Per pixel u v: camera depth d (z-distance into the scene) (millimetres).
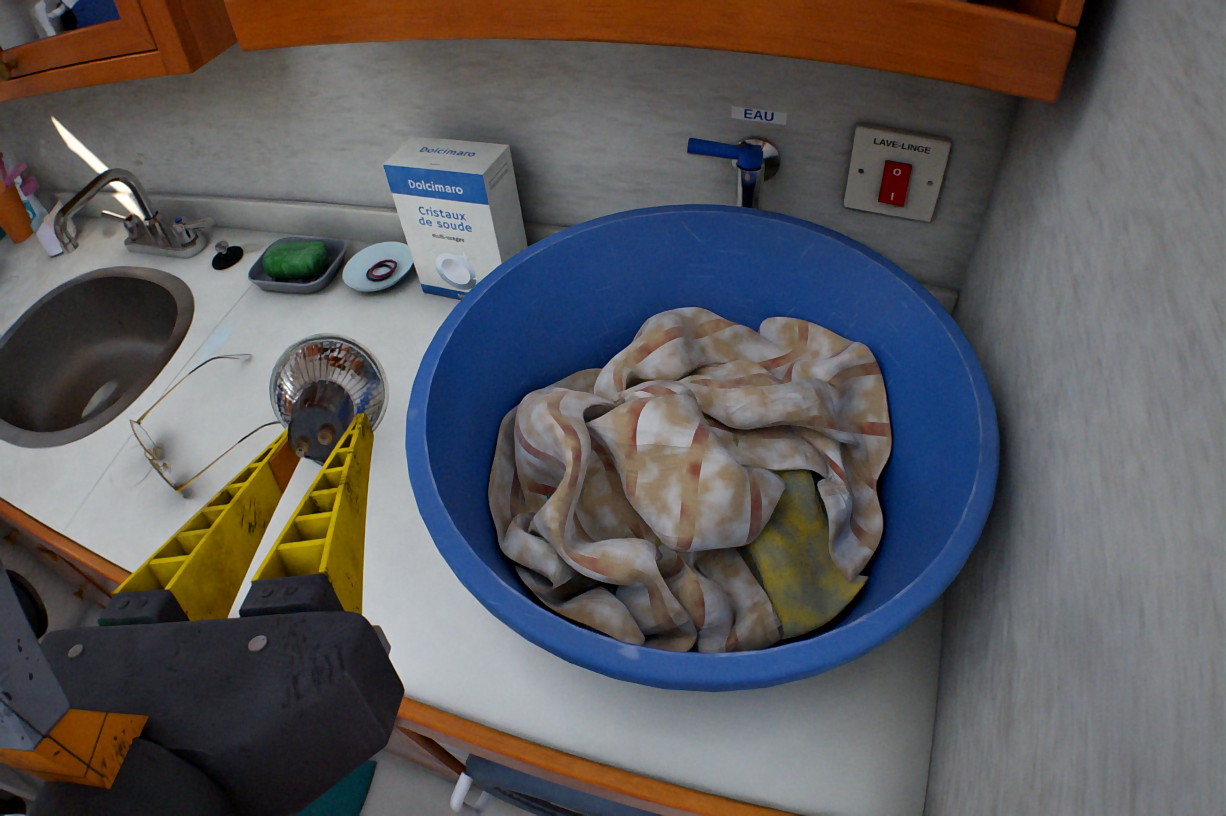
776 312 605
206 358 740
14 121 891
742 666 330
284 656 154
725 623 455
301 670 150
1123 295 282
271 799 145
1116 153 299
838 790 421
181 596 195
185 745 133
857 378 545
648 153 655
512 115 666
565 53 597
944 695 439
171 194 913
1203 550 185
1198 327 211
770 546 480
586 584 516
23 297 881
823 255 550
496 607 361
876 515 515
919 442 495
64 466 651
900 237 633
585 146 670
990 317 522
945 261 635
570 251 567
